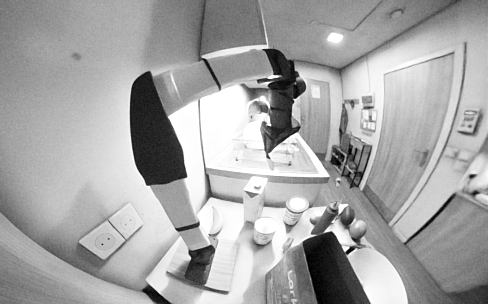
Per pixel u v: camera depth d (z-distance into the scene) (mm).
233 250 289
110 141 145
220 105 685
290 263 92
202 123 526
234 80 150
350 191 1225
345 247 179
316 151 2521
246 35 329
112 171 149
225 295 129
